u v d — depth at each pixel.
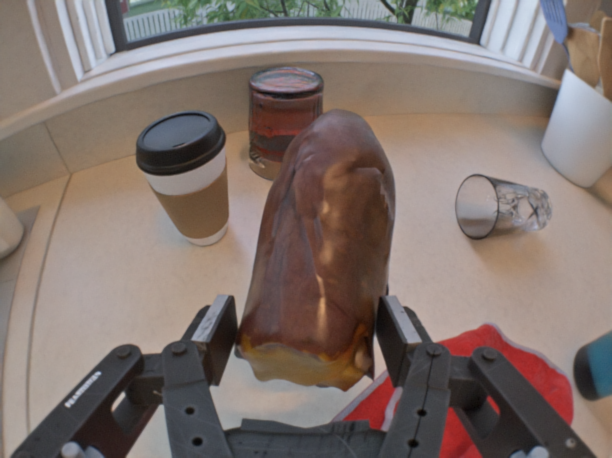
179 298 0.208
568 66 0.410
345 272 0.109
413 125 0.398
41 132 0.241
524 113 0.501
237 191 0.287
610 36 0.154
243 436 0.052
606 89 0.218
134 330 0.187
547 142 0.377
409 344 0.085
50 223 0.247
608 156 0.272
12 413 0.117
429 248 0.250
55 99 0.216
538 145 0.419
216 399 0.162
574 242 0.264
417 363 0.073
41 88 0.206
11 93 0.188
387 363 0.101
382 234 0.126
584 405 0.138
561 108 0.322
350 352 0.102
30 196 0.274
